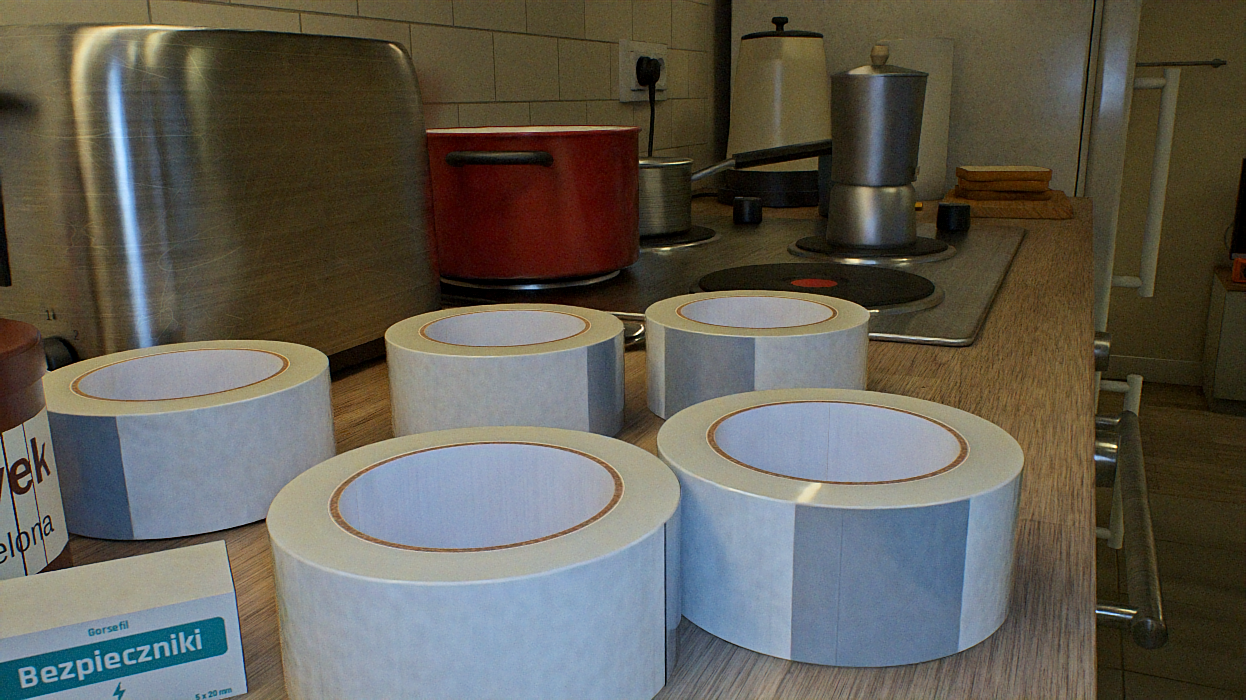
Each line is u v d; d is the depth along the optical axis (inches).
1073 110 59.21
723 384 18.35
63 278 18.02
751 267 33.32
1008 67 60.10
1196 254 142.74
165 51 17.96
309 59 21.01
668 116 61.41
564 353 17.12
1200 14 135.75
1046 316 27.97
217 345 17.78
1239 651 77.14
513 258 30.87
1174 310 145.60
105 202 17.65
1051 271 34.95
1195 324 144.91
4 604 10.16
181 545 14.25
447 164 30.72
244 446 14.61
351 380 22.56
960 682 10.67
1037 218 49.40
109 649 9.95
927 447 13.30
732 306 21.59
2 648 9.52
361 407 20.56
